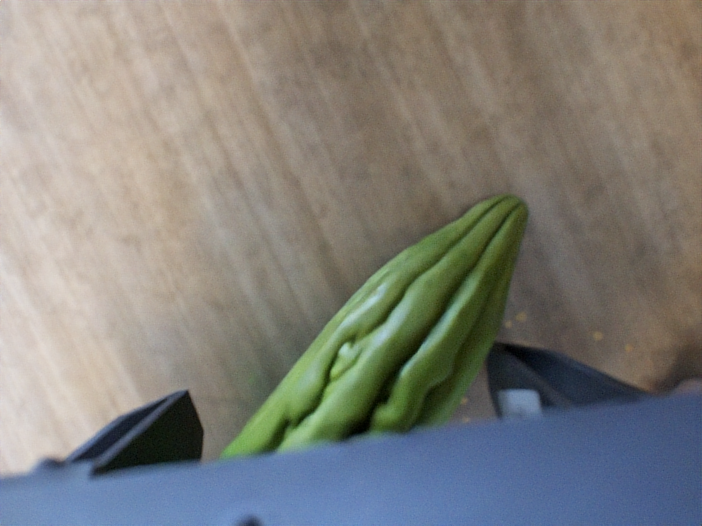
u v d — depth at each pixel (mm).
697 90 109
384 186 116
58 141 120
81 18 117
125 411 127
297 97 115
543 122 112
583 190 113
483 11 110
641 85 110
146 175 120
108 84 118
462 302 91
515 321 117
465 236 99
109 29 117
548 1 109
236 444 97
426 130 114
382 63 113
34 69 119
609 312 116
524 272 116
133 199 121
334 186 117
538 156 113
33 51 118
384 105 114
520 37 110
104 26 117
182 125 118
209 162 118
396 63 113
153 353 124
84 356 126
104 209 121
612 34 109
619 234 113
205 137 118
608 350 116
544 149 113
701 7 107
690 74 109
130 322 124
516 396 87
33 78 119
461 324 89
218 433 126
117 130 119
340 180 117
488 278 93
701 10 107
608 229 114
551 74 111
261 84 116
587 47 110
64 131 120
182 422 103
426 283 91
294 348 122
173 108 118
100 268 123
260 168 118
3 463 131
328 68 114
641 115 110
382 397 89
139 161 120
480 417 120
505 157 113
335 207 117
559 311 116
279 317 121
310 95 115
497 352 98
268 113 116
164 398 105
